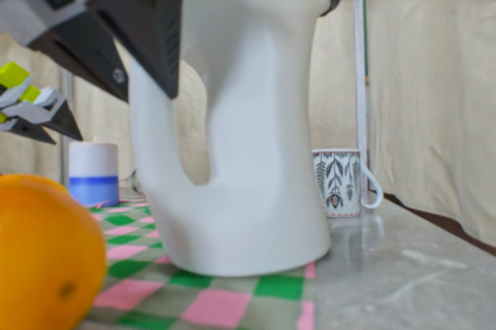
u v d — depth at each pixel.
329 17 0.682
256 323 0.104
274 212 0.147
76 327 0.105
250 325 0.102
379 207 0.371
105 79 0.158
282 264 0.150
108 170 0.420
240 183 0.167
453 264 0.161
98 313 0.113
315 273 0.152
